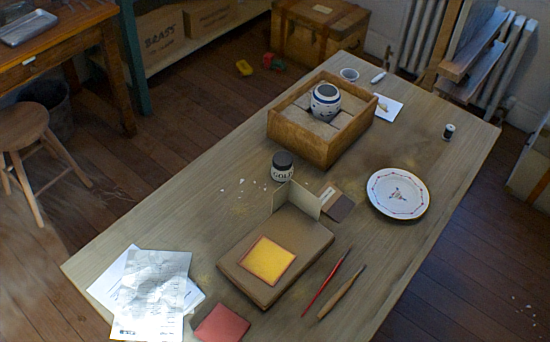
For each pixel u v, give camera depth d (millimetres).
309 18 2510
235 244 979
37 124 1714
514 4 2095
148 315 850
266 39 2991
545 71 2173
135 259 943
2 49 1545
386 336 1610
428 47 2410
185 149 2257
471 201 2066
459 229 1952
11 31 1633
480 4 1315
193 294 878
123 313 856
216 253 962
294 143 1146
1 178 1982
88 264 930
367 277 928
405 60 2570
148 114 2432
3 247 1820
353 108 1197
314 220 995
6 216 1934
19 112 1766
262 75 2704
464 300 1710
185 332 837
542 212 2025
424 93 1372
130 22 1998
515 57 2086
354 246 981
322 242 955
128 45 2078
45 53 1648
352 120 1121
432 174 1135
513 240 1912
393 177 1111
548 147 1824
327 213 1033
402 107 1319
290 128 1121
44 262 1781
